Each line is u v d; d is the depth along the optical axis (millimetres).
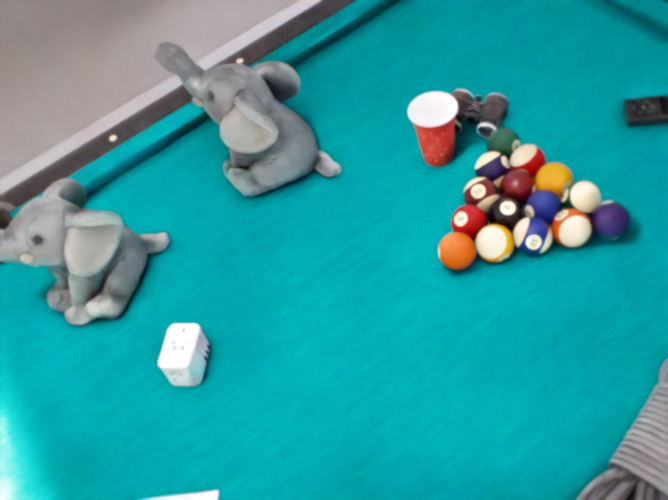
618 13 1555
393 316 1239
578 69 1484
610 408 1078
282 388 1202
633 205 1272
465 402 1127
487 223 1269
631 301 1169
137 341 1312
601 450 1046
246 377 1227
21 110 2564
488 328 1191
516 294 1217
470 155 1409
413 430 1117
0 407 1289
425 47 1613
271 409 1184
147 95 2777
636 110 1364
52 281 1434
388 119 1508
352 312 1259
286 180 1428
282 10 2902
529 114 1440
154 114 1597
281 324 1273
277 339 1257
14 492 1189
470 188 1294
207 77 1346
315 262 1335
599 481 988
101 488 1163
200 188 1500
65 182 1313
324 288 1299
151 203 1503
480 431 1096
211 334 1290
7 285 1451
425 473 1076
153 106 1614
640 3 1497
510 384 1129
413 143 1456
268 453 1142
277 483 1111
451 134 1358
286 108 1404
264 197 1451
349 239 1350
